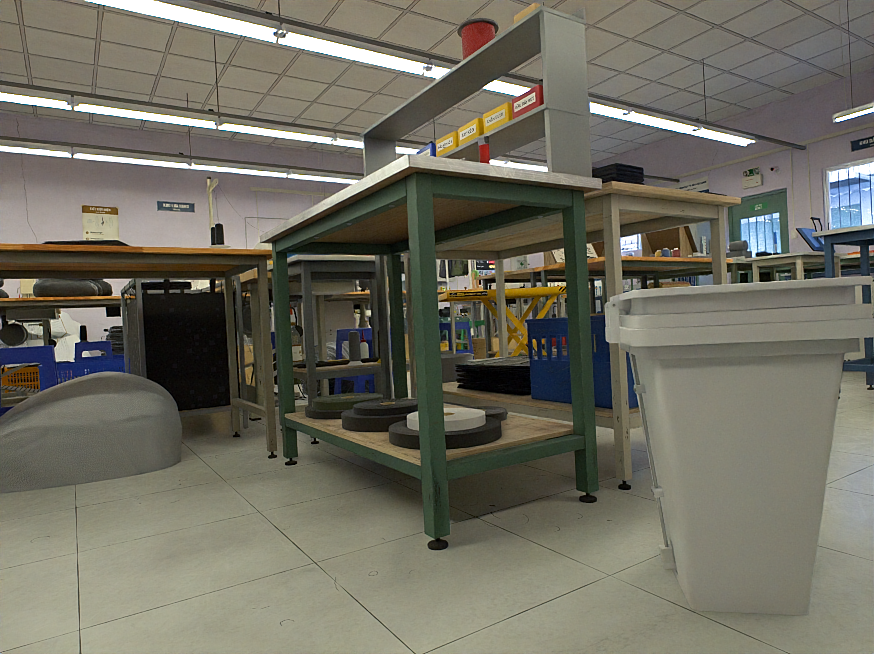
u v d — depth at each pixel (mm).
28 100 4774
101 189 7659
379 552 1173
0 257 1669
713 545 865
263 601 988
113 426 1907
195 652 841
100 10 4997
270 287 3038
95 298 3870
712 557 868
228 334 2530
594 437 1420
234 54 5925
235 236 8588
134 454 1937
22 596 1057
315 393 2302
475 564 1092
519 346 3332
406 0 5100
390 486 1645
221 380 2717
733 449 841
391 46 4352
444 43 5927
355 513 1425
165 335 2593
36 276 2158
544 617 887
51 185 7359
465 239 2037
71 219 7469
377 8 5204
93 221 7601
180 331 2626
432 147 1776
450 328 5694
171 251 1883
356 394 1982
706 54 6510
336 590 1015
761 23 5858
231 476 1854
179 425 2111
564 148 1374
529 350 1853
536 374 1831
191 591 1041
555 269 3846
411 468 1229
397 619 904
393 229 1855
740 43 6274
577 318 1405
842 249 7504
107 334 7661
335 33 4105
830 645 776
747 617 857
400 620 901
